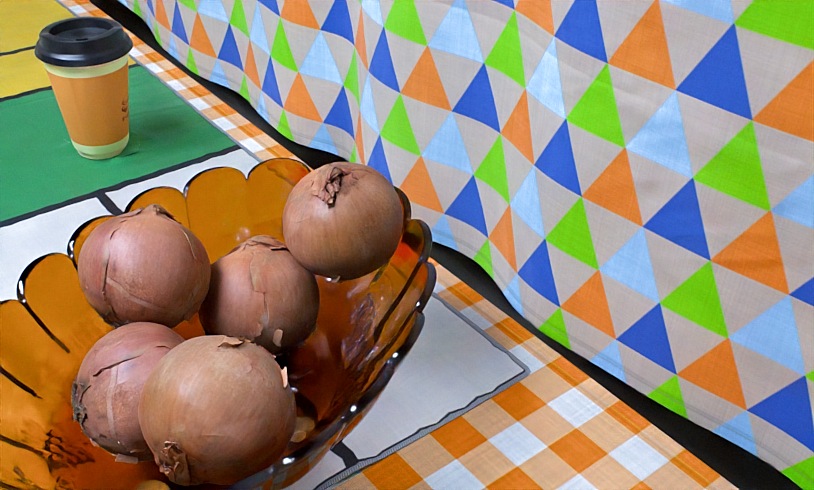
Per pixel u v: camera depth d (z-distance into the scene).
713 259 0.513
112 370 0.457
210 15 0.911
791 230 0.473
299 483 0.524
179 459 0.406
